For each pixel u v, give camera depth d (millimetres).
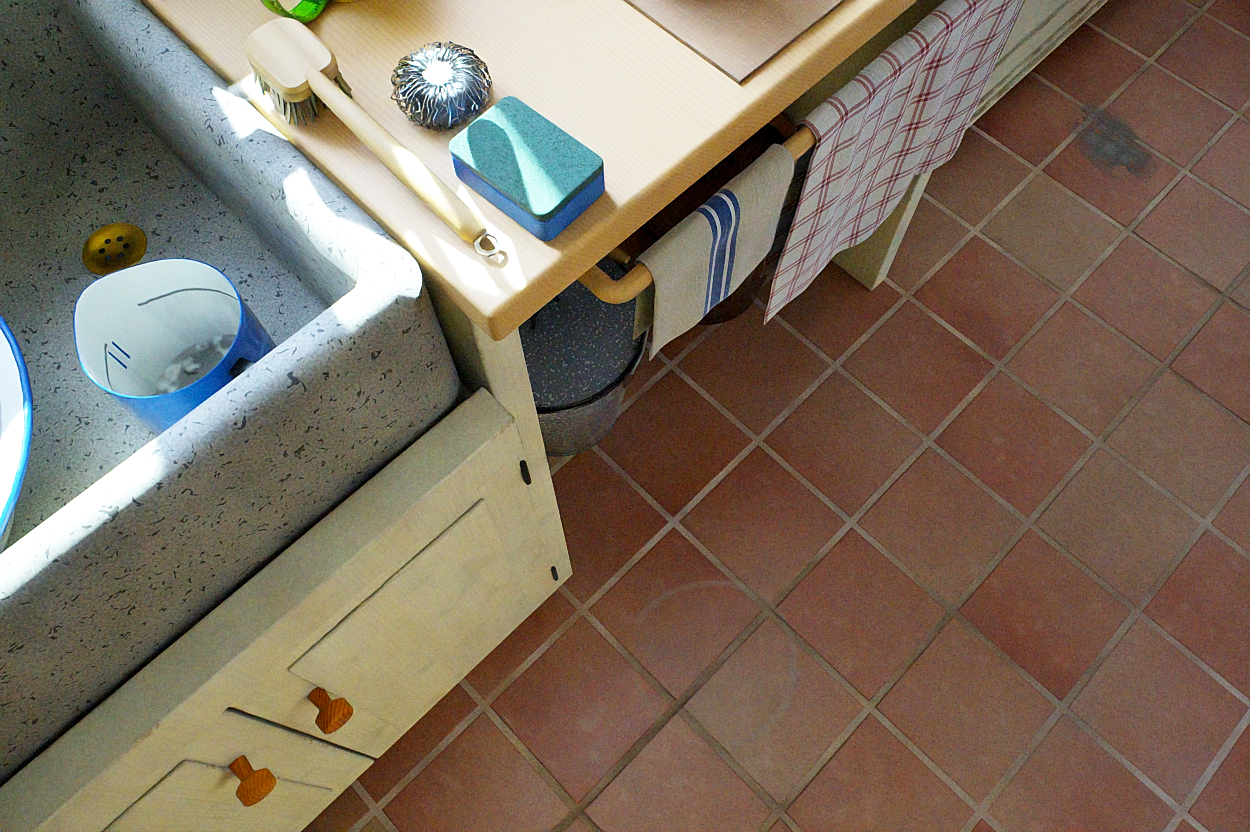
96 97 870
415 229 653
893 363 1582
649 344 1599
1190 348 1594
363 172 675
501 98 704
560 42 729
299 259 772
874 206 1044
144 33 727
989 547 1445
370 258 638
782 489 1485
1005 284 1648
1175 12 1931
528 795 1294
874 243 1544
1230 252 1677
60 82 836
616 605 1407
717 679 1361
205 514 619
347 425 676
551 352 1273
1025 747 1321
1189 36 1902
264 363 604
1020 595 1413
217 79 717
